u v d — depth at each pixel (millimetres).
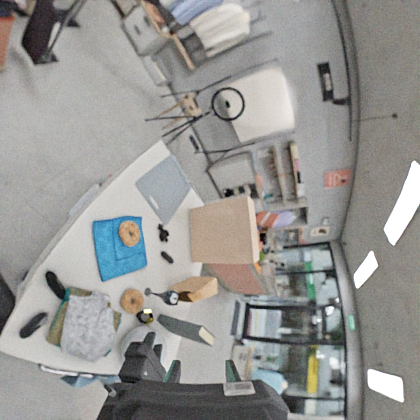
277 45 1401
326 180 2779
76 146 935
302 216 3308
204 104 2296
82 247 370
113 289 432
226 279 2492
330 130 2076
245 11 1130
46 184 737
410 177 999
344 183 2690
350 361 1937
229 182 2999
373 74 1026
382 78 923
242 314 3724
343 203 3056
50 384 424
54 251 296
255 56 1588
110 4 914
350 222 3065
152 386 69
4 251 466
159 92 1915
